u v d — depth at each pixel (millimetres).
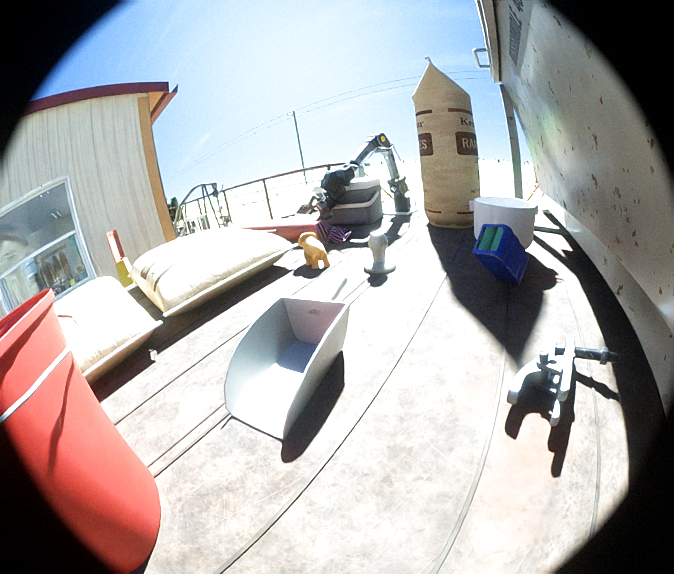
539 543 89
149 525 135
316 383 326
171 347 486
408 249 785
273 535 162
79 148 1159
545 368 233
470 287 518
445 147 778
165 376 398
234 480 221
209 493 203
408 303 506
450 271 603
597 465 119
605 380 205
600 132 134
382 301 531
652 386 138
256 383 357
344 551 144
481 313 428
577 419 184
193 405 332
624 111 70
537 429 202
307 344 436
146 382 384
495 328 382
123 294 523
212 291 612
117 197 1620
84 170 1271
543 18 99
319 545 152
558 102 222
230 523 171
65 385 114
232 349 456
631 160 93
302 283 677
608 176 155
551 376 245
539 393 244
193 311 632
